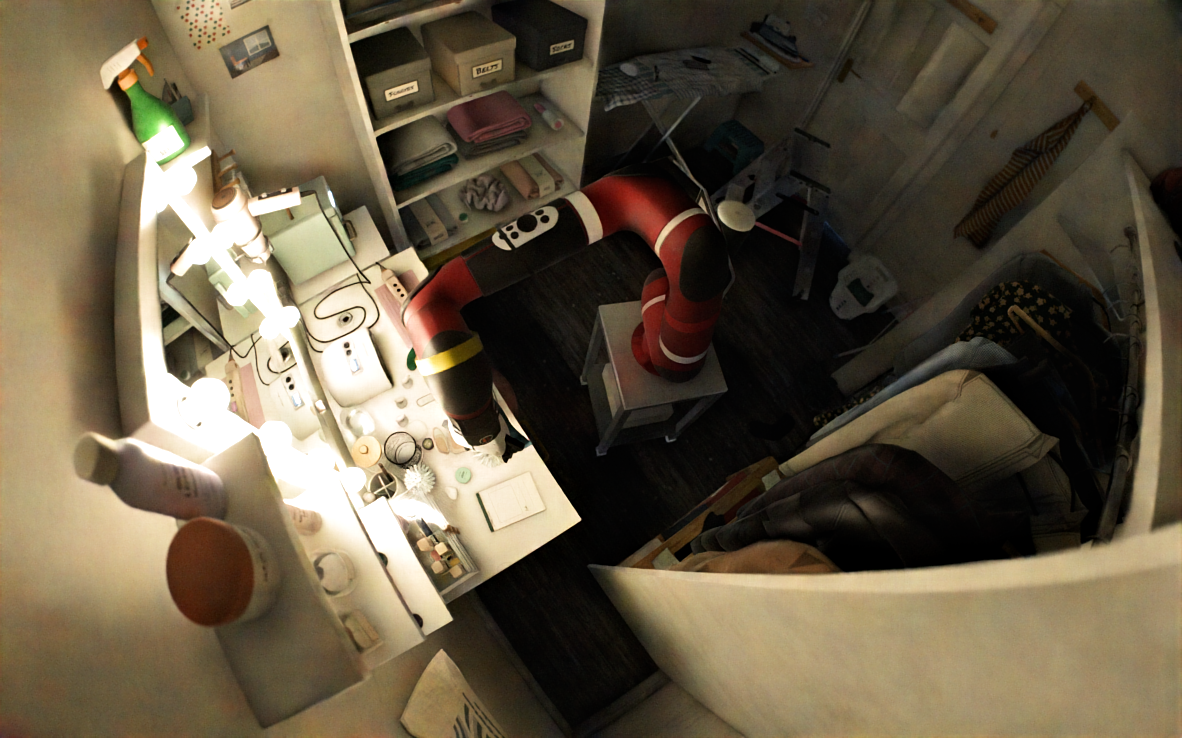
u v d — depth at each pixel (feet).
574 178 6.353
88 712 0.359
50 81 0.698
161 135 1.519
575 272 7.507
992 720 0.483
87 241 0.971
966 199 5.466
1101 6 1.797
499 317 7.035
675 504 6.162
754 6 6.104
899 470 1.625
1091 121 2.901
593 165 7.978
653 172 2.160
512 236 2.107
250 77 3.201
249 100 3.400
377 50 3.484
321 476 2.297
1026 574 0.401
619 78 5.534
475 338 1.928
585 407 6.597
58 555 0.499
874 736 0.938
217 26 2.513
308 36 3.260
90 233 0.997
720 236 2.037
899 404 2.144
